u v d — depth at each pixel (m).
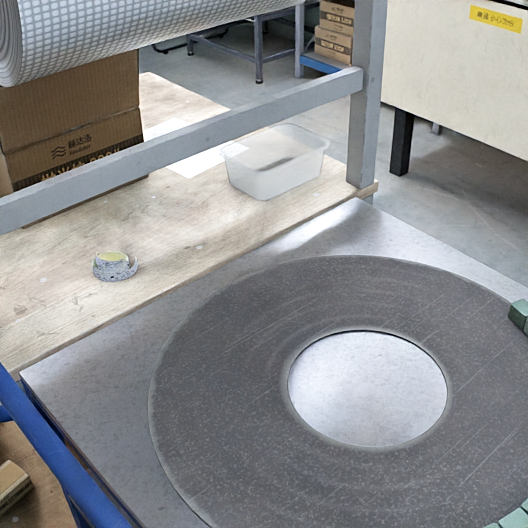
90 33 0.796
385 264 1.049
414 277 1.022
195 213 1.212
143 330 0.935
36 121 1.095
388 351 0.899
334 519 0.691
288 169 1.338
